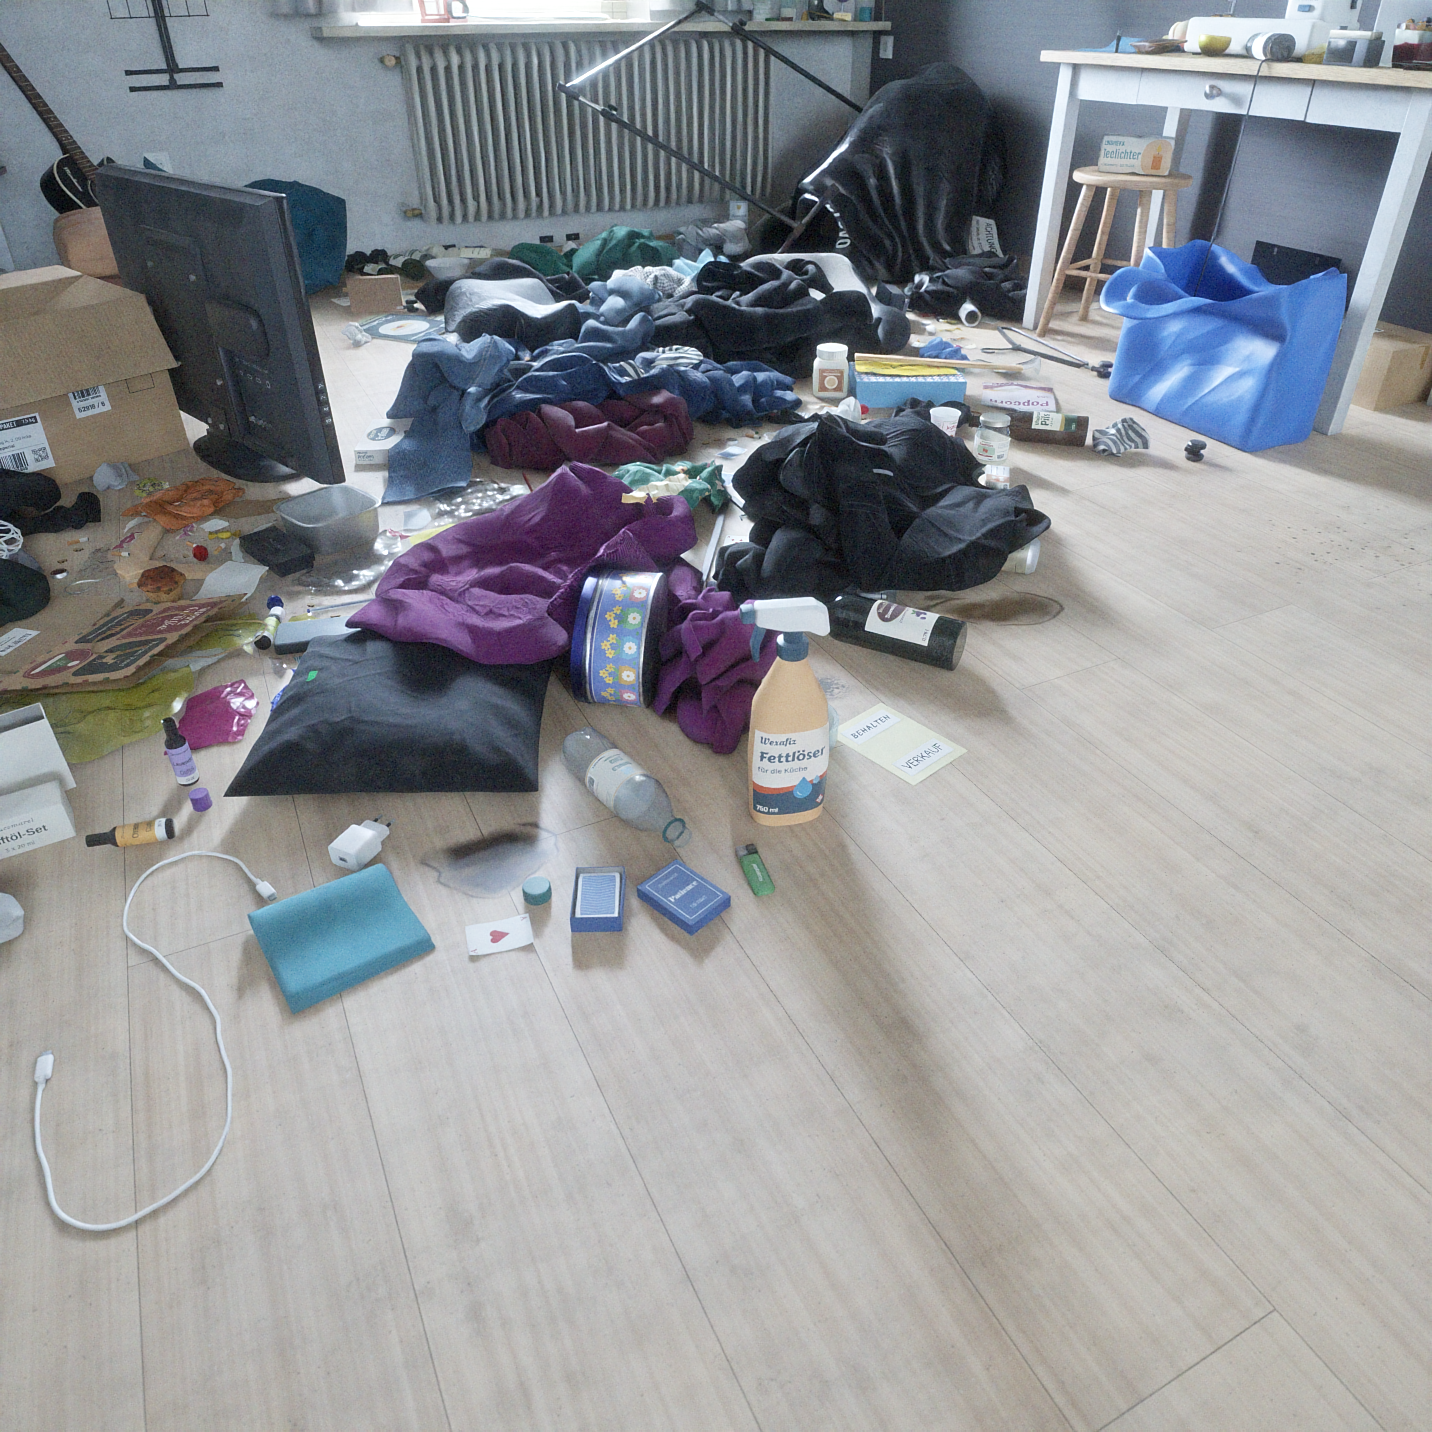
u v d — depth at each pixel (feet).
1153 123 10.417
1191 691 4.815
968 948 3.500
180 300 6.623
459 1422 2.305
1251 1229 2.673
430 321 10.406
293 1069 3.094
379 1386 2.366
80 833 3.985
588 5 13.350
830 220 14.476
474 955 3.476
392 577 5.633
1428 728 4.563
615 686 4.400
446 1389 2.363
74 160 10.439
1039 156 11.893
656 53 12.810
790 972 3.415
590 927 3.552
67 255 8.341
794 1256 2.627
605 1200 2.754
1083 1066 3.103
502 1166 2.835
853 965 3.439
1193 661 5.037
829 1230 2.684
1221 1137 2.898
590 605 4.414
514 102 12.368
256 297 5.891
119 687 4.687
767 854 3.892
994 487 6.799
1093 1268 2.594
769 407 7.989
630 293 9.447
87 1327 2.463
